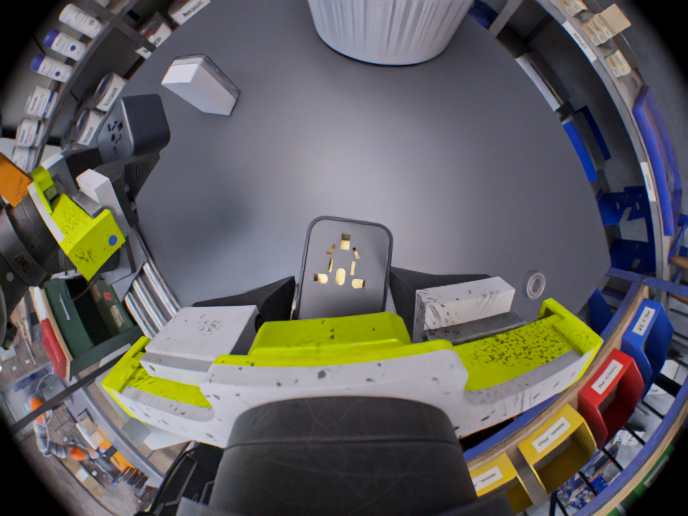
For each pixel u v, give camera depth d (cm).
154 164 12.2
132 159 9.8
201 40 28.2
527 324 6.6
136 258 32.2
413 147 30.4
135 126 9.4
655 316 15.5
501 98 28.0
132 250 32.0
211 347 5.5
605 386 19.5
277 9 27.0
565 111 50.3
